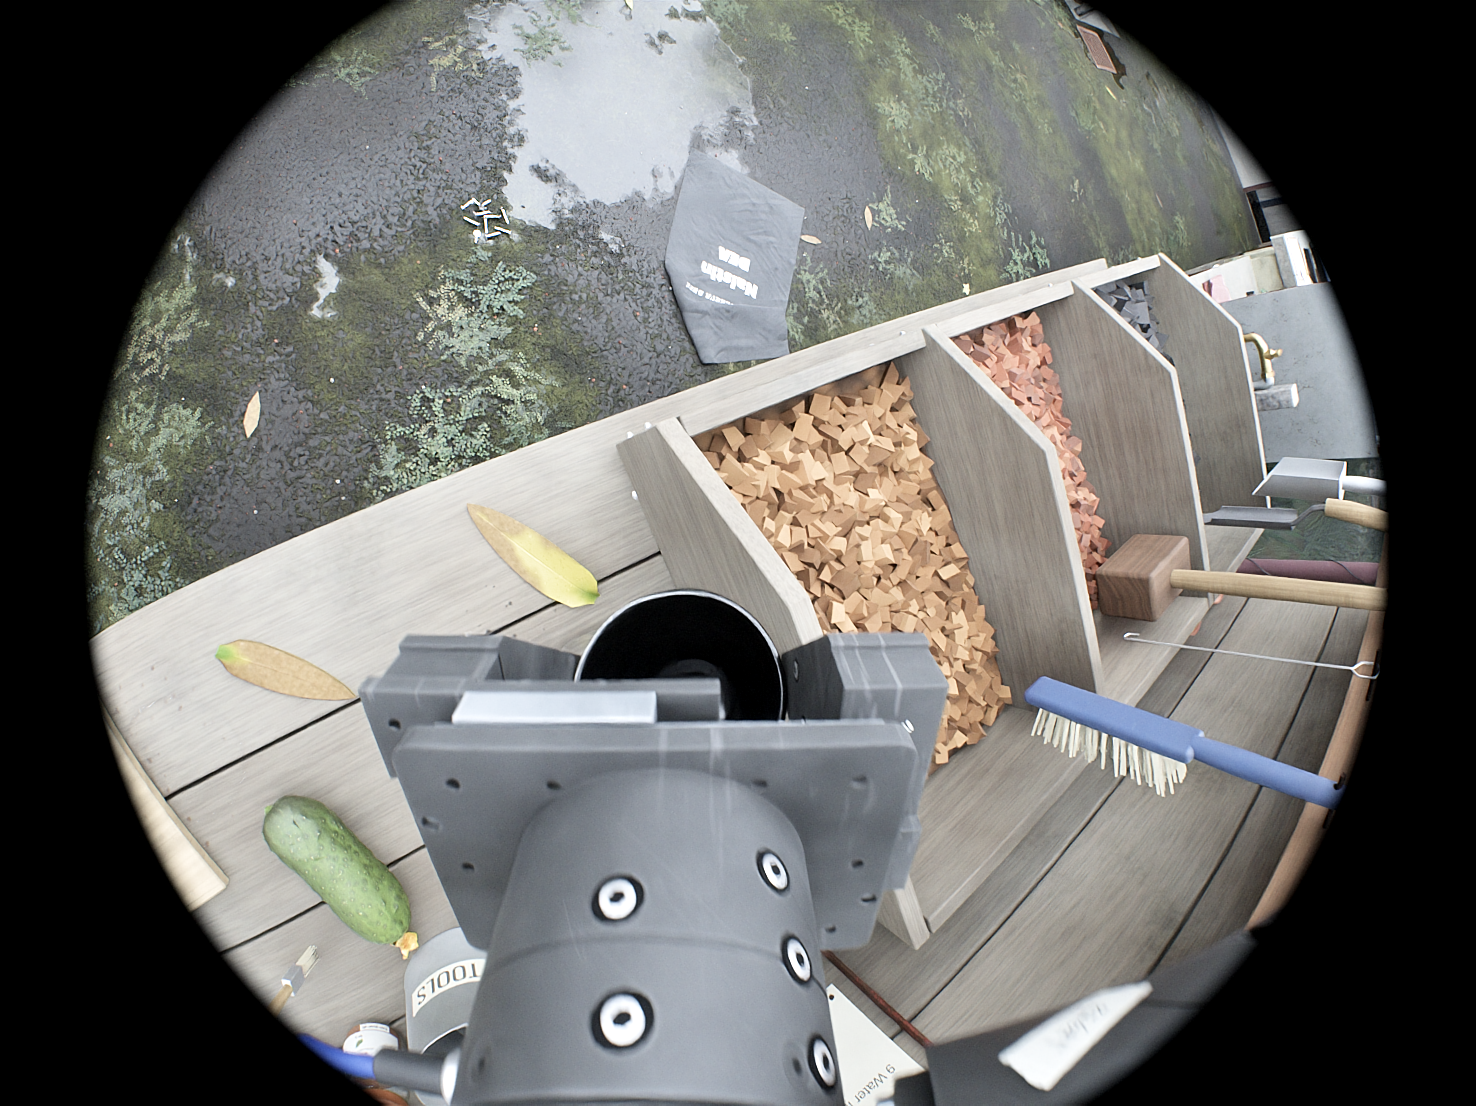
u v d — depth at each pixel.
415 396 1.143
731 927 0.081
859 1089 0.434
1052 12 2.349
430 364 1.161
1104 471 0.730
